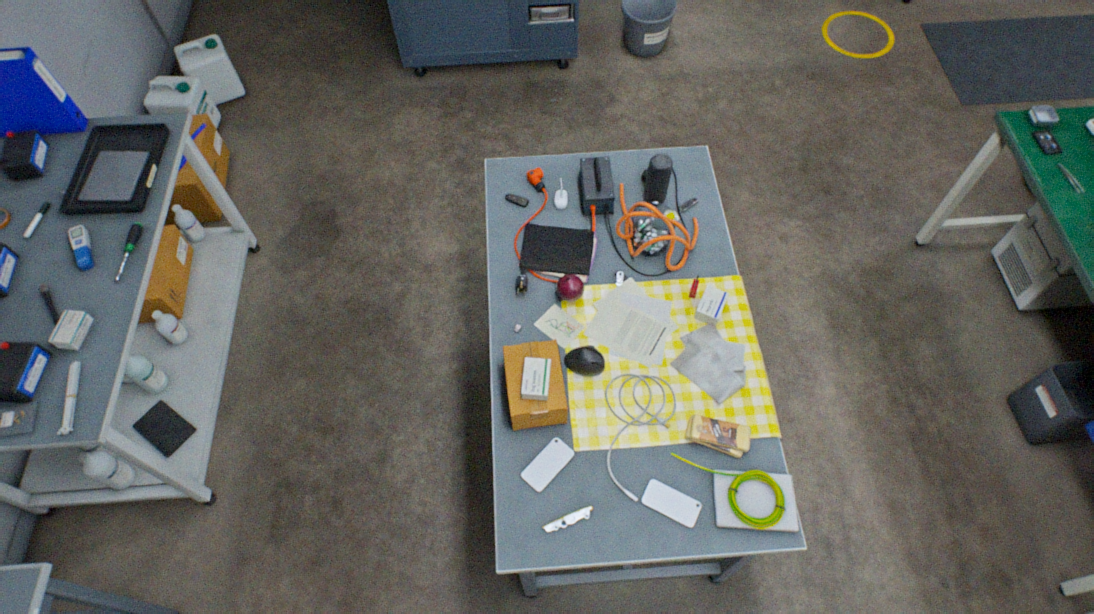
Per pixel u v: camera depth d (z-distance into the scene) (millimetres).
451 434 2648
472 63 3552
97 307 2049
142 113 3395
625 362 1938
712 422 1801
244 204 3229
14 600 1640
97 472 2248
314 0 3986
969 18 3846
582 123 3470
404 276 3016
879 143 3381
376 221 3170
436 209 3202
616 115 3496
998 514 2474
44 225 2206
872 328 2862
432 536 2456
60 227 2201
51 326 2018
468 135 3437
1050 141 2364
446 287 2985
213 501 2520
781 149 3368
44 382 1927
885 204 3190
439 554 2425
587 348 1892
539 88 3600
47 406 1890
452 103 3551
